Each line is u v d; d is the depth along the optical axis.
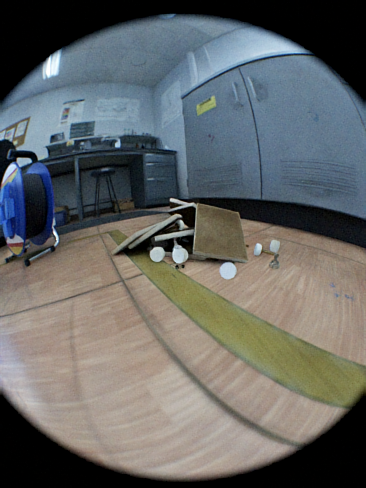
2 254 0.409
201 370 0.080
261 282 0.179
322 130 0.197
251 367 0.075
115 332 0.114
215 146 0.596
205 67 0.787
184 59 0.863
